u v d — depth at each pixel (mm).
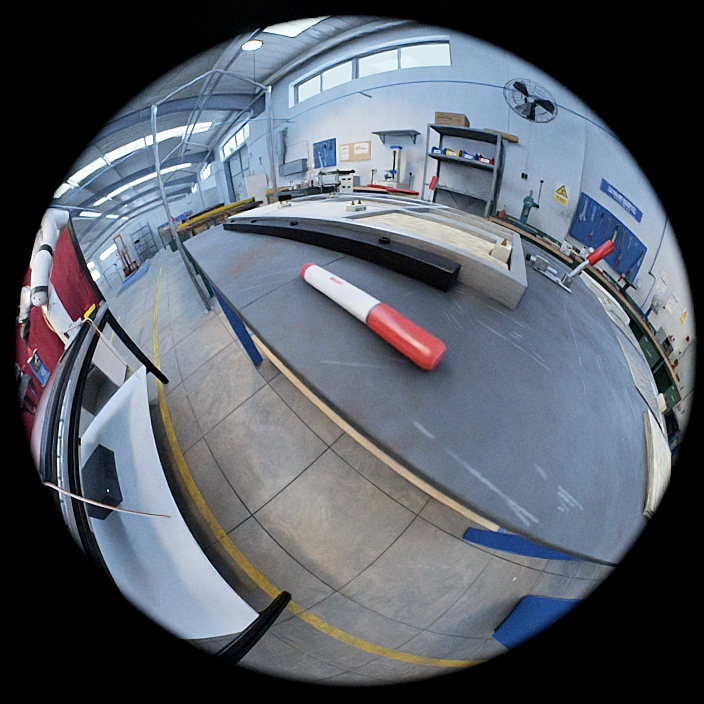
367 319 117
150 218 3708
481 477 65
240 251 251
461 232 257
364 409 91
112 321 475
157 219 4032
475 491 61
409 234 185
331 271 181
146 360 762
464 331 126
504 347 117
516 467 64
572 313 162
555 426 73
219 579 197
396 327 104
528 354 112
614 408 64
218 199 5856
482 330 128
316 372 104
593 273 731
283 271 186
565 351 114
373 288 159
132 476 344
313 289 159
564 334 130
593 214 554
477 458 71
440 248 168
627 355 104
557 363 105
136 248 3705
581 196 561
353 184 2082
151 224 3920
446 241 205
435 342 95
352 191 2165
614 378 85
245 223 336
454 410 89
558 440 67
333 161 2399
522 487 56
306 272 153
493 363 107
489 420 83
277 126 1955
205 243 353
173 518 308
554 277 237
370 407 91
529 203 924
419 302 147
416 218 298
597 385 85
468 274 164
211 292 1626
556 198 790
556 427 73
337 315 136
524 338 124
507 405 88
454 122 844
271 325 130
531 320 141
